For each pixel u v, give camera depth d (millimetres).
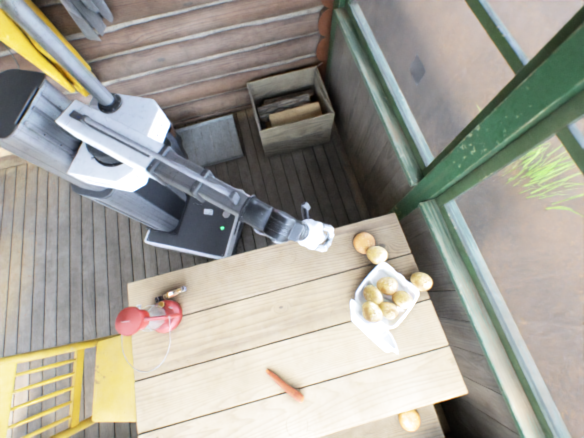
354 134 1856
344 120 1986
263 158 2167
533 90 624
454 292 1156
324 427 979
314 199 2038
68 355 1781
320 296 1119
